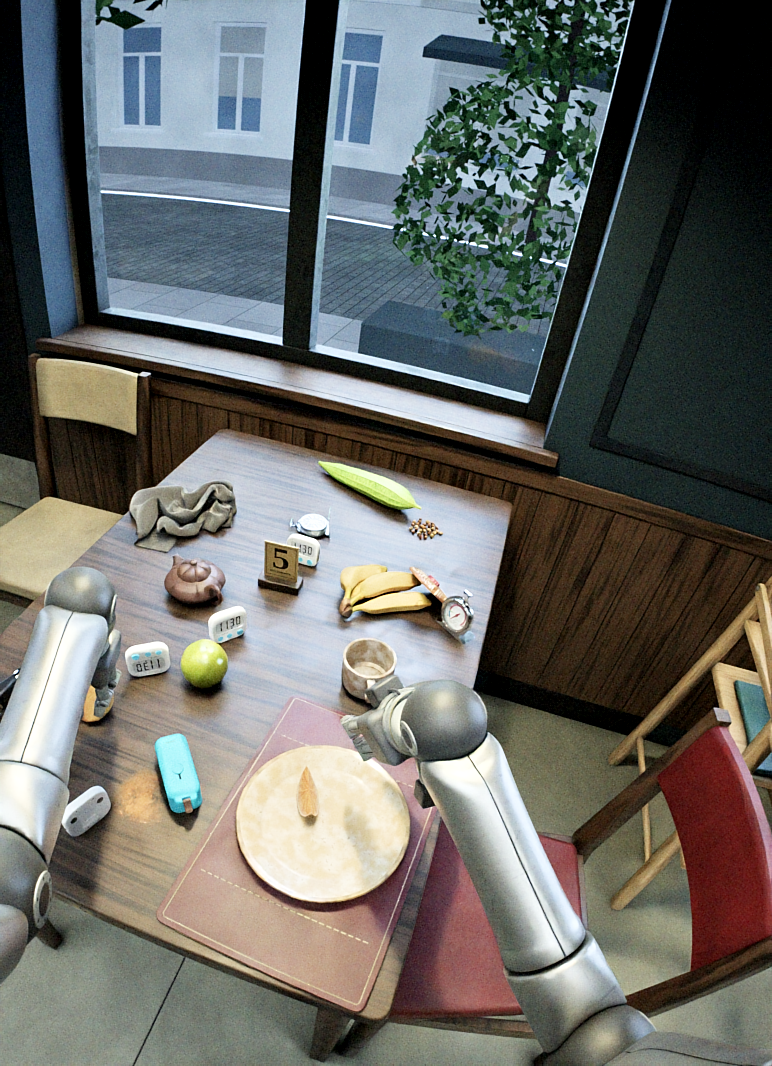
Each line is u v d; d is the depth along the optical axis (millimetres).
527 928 444
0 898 356
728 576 1482
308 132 1236
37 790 435
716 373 1195
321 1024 872
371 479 1365
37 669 511
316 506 1346
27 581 1466
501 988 922
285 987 643
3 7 1030
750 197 964
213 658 905
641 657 1728
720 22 790
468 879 1061
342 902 721
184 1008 1210
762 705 1338
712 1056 290
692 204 1008
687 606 1575
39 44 1129
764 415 1214
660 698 1804
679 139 943
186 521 1218
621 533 1501
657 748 1917
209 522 1227
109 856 725
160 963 1274
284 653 1017
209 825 777
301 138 1248
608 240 1100
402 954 687
